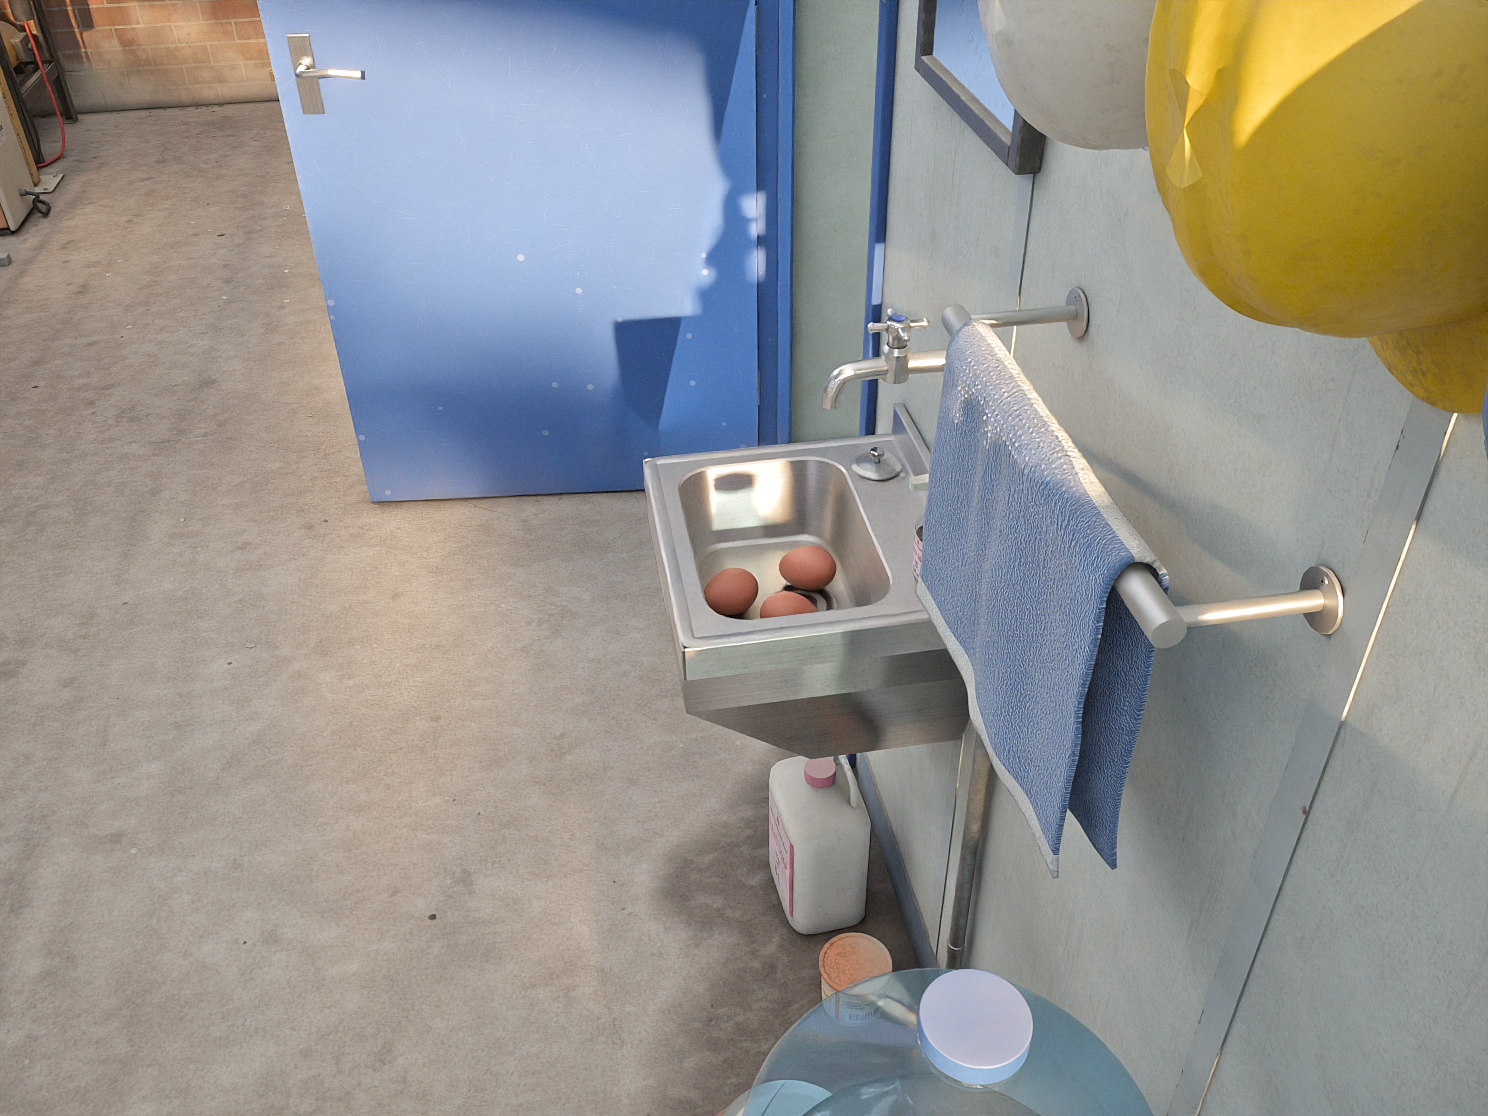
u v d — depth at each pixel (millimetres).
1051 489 900
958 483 1112
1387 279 558
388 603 2769
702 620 1453
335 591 2805
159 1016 1965
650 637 2666
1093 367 1117
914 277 1629
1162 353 987
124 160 5014
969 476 1089
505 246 2706
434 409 2928
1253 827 930
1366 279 560
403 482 3040
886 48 1593
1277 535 855
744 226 2713
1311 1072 888
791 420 3068
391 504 3073
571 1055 1903
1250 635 904
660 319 2829
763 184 2709
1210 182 582
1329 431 784
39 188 4762
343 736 2446
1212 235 600
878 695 1516
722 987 1992
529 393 2919
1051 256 1182
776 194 2726
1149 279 995
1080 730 896
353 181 2603
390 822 2271
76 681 2582
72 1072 1892
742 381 2935
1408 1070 777
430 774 2363
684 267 2759
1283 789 879
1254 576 890
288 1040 1929
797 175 2815
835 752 1619
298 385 3548
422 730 2456
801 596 1596
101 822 2281
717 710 1480
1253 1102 977
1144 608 791
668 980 2004
